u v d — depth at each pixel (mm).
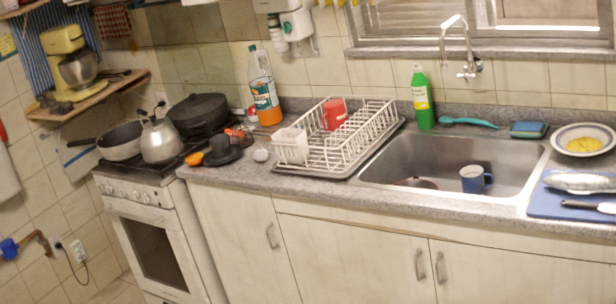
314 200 2066
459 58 2105
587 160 1761
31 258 2995
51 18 2967
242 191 2268
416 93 2161
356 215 1984
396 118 2287
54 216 3113
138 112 2462
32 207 2997
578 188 1583
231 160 2373
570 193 1617
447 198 1779
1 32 2775
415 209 1789
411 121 2310
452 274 1860
